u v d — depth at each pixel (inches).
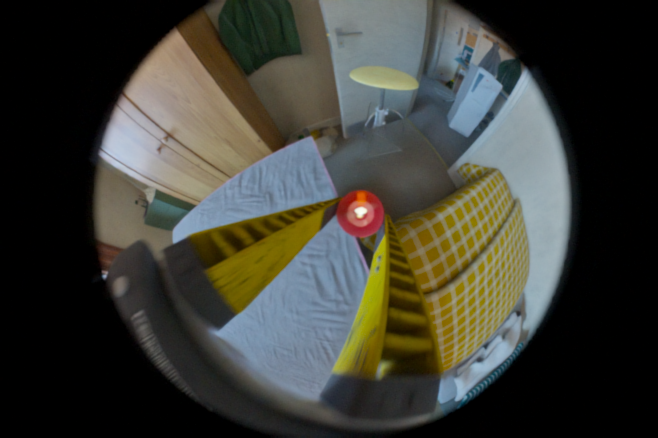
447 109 49.45
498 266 9.89
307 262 11.40
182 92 6.41
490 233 13.09
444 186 38.76
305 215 2.80
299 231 2.54
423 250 15.62
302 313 10.01
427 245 15.62
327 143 43.88
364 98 34.19
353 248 11.18
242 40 9.43
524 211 9.64
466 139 42.25
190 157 17.30
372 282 2.06
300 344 8.86
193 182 23.27
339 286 10.40
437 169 40.91
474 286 10.48
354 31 11.63
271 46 15.21
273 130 36.19
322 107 42.84
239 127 19.14
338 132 51.82
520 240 8.73
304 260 11.49
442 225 15.97
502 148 13.23
